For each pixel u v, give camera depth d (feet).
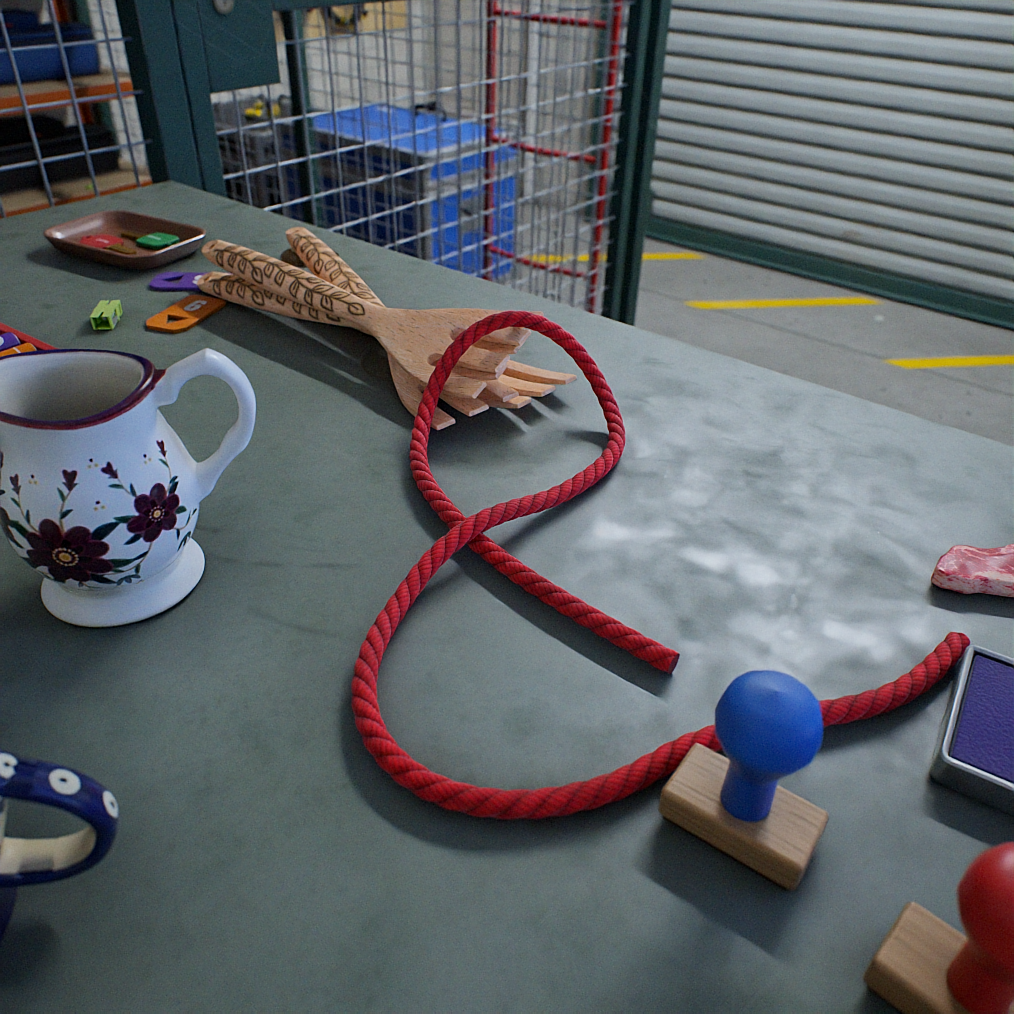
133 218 2.481
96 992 0.789
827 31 9.446
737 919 0.863
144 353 1.861
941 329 9.532
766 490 1.495
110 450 1.053
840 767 1.018
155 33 2.926
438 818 0.947
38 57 7.929
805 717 0.804
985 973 0.719
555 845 0.924
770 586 1.285
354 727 1.047
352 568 1.292
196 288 2.150
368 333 1.950
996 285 9.519
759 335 9.262
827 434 1.659
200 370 1.084
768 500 1.470
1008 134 8.847
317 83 11.716
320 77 11.718
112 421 1.035
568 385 1.795
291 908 0.859
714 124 10.651
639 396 1.764
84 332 1.939
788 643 1.187
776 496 1.480
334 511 1.409
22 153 8.158
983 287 9.606
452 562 1.310
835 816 0.963
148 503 1.096
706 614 1.230
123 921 0.843
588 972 0.816
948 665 1.120
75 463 1.038
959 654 1.138
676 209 11.465
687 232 11.500
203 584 1.253
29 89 7.770
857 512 1.448
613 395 1.764
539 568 1.304
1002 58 8.590
